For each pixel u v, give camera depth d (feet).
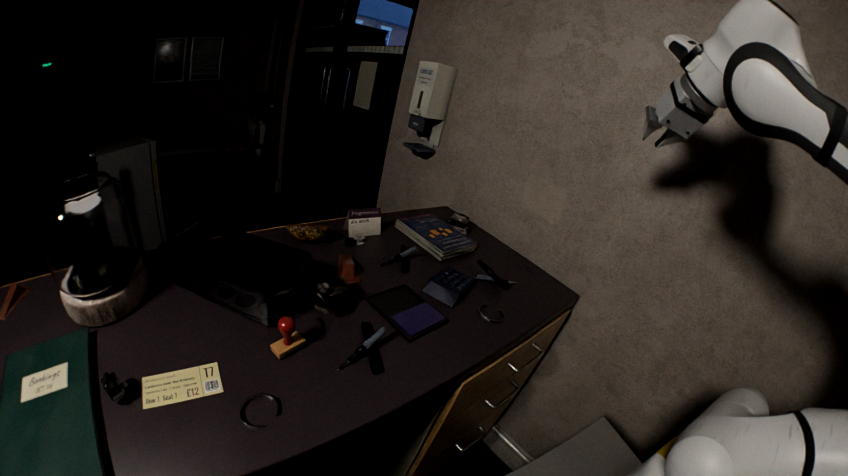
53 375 0.823
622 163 2.392
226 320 1.688
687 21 1.522
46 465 0.492
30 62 3.523
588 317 2.933
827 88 0.756
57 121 5.584
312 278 2.244
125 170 4.411
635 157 2.285
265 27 10.122
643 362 2.504
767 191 1.433
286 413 1.323
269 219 8.623
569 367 3.179
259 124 10.177
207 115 11.436
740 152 1.551
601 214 2.656
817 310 1.146
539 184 3.104
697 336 2.066
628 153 2.326
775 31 0.452
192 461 0.950
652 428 2.433
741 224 1.662
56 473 0.503
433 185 4.312
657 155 2.126
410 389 1.635
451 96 3.729
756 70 0.490
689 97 1.012
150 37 7.664
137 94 8.635
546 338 2.845
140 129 9.525
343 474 3.514
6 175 4.931
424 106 3.659
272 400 1.358
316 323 1.883
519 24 2.751
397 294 2.309
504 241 3.596
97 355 1.115
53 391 0.765
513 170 3.309
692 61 0.887
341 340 1.820
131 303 1.430
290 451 1.166
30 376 0.721
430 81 3.488
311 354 1.672
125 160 4.327
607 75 2.261
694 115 1.083
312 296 2.082
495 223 3.646
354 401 1.489
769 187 1.412
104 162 3.865
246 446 1.113
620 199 2.482
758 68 0.481
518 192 3.322
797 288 1.302
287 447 1.178
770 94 0.480
